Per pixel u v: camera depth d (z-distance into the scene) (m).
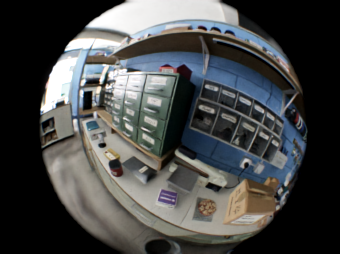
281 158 0.258
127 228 0.430
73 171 0.656
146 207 0.262
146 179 0.406
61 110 0.739
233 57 0.334
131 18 0.520
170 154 0.534
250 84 0.374
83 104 0.718
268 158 0.323
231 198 0.312
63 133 0.914
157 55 0.608
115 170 0.330
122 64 0.827
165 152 0.500
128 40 0.511
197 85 0.544
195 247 0.269
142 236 0.390
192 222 0.221
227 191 0.392
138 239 0.323
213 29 0.225
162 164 0.479
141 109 0.448
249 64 0.297
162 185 0.397
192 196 0.361
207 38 0.260
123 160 0.471
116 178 0.342
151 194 0.332
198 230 0.177
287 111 0.215
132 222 0.548
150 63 0.656
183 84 0.387
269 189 0.178
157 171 0.478
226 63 0.410
